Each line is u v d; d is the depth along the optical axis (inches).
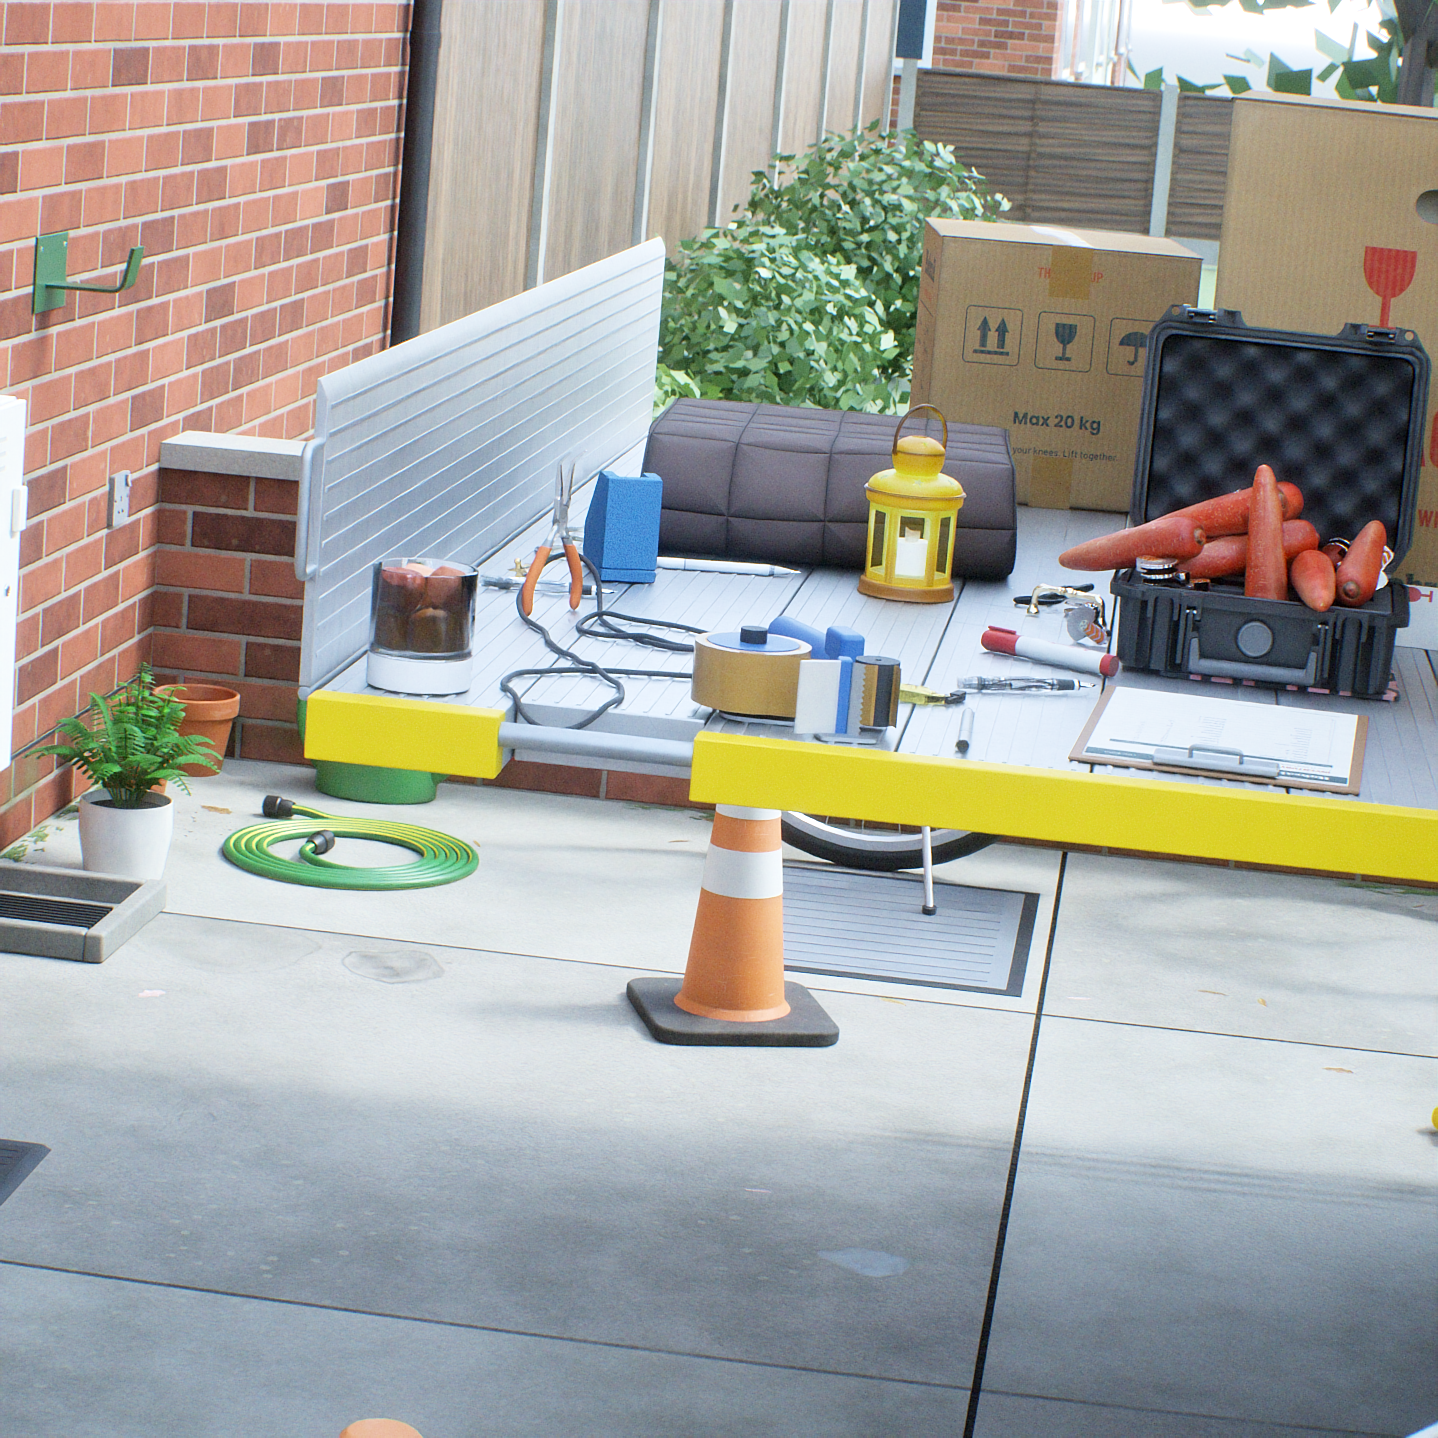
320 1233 163.46
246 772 252.39
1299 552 127.42
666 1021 198.32
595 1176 174.55
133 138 236.31
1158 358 132.60
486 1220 167.11
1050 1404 150.43
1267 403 132.68
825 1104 188.82
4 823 224.72
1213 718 118.10
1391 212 133.32
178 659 255.00
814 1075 193.68
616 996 205.42
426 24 313.65
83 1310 151.55
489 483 138.94
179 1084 182.87
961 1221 172.40
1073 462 164.54
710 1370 151.25
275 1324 152.07
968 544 141.54
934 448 136.46
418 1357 149.90
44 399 223.62
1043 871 243.17
